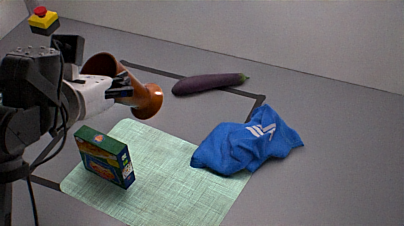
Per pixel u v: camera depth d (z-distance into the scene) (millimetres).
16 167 592
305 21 1387
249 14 1445
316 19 1369
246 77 1479
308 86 1465
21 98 609
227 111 1407
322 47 1422
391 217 1147
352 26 1339
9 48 1653
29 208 1206
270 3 1392
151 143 1333
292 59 1493
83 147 1204
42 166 1296
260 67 1533
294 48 1463
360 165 1255
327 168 1252
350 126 1348
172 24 1588
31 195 619
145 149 1319
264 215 1165
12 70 594
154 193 1219
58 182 1257
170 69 1544
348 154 1281
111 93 760
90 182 1251
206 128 1365
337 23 1351
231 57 1573
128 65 1566
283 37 1452
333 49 1412
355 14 1312
